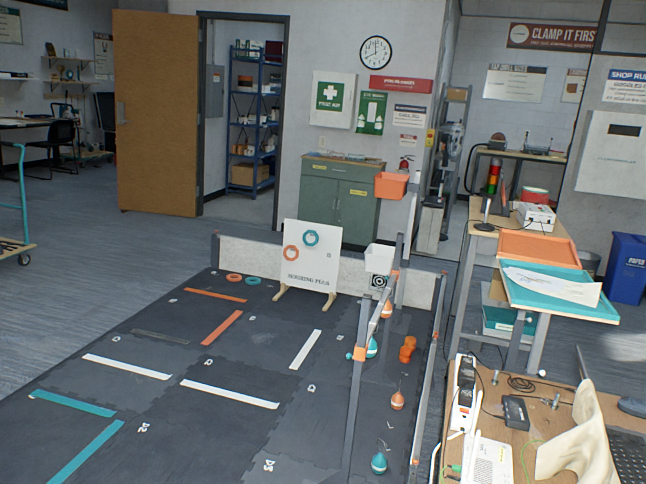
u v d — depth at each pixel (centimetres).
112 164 821.8
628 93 417.2
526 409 138.5
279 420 242.1
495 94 728.4
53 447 213.0
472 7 708.8
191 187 551.8
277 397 259.4
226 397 255.8
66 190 634.3
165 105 529.7
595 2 665.5
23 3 687.6
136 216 551.3
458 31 721.8
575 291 177.3
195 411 243.2
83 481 197.1
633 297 422.9
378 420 248.4
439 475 115.2
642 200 434.7
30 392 246.5
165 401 248.6
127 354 286.0
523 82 713.9
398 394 256.4
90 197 611.7
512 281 182.1
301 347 309.8
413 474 176.0
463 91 557.8
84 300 348.0
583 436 106.5
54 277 380.2
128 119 538.9
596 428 104.8
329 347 312.7
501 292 325.9
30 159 741.2
